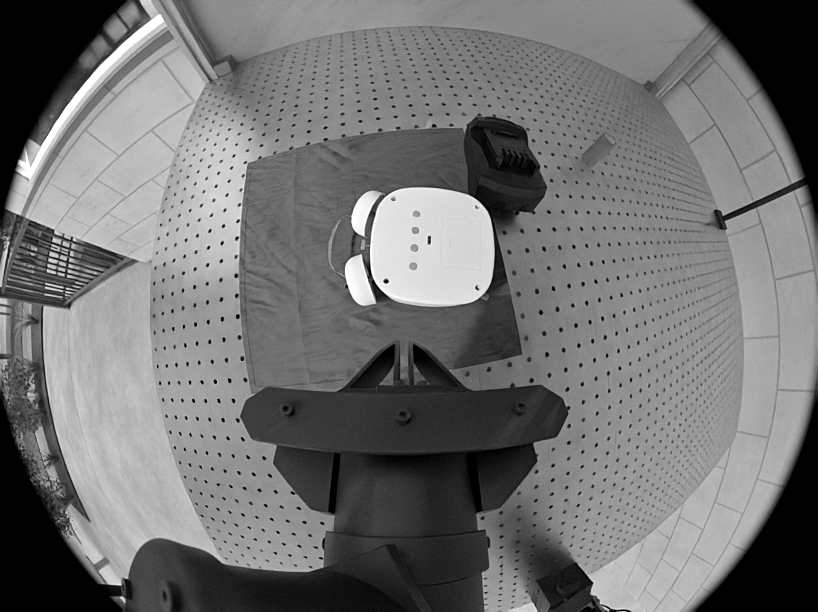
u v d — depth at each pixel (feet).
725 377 0.919
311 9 0.821
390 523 0.197
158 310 0.842
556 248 0.938
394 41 1.083
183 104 1.258
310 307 0.872
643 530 0.773
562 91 1.086
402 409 0.242
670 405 0.880
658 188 1.039
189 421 0.794
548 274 0.923
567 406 0.867
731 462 1.003
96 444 2.935
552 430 0.222
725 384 0.913
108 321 3.476
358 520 0.207
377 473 0.244
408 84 1.020
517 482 0.265
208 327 0.848
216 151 0.944
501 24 1.069
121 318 3.519
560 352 0.890
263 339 0.852
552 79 1.099
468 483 0.262
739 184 0.922
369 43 1.074
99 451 2.917
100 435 3.019
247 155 0.942
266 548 0.731
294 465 0.282
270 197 0.915
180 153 0.942
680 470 0.829
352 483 0.246
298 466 0.282
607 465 0.839
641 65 1.014
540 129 1.018
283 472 0.272
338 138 0.961
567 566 0.751
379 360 0.445
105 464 2.883
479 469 0.285
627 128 1.093
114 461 2.973
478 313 0.892
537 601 0.644
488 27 1.117
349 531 0.201
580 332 0.902
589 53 1.147
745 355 1.167
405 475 0.239
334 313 0.873
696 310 0.955
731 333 0.966
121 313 3.532
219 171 0.929
